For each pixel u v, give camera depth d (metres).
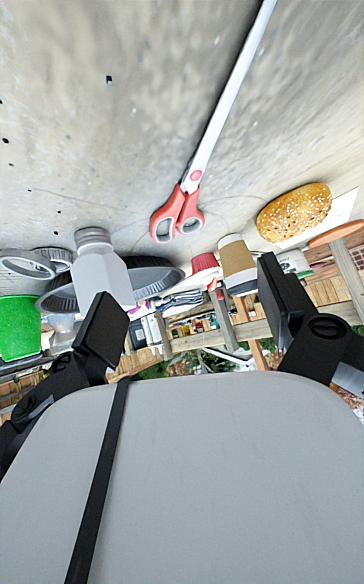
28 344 0.352
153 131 0.139
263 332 0.941
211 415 0.052
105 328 0.111
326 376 0.057
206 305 3.446
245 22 0.108
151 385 0.064
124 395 0.064
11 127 0.119
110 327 0.116
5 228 0.190
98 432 0.058
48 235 0.214
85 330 0.100
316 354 0.062
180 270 0.373
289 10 0.111
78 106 0.116
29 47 0.096
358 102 0.176
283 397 0.051
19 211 0.174
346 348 0.065
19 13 0.089
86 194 0.173
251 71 0.126
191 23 0.102
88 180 0.161
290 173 0.234
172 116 0.134
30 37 0.094
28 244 0.221
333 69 0.144
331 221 0.463
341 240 0.683
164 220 0.247
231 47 0.114
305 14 0.115
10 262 0.238
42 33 0.093
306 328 0.068
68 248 0.248
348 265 0.677
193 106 0.132
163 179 0.181
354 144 0.225
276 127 0.168
